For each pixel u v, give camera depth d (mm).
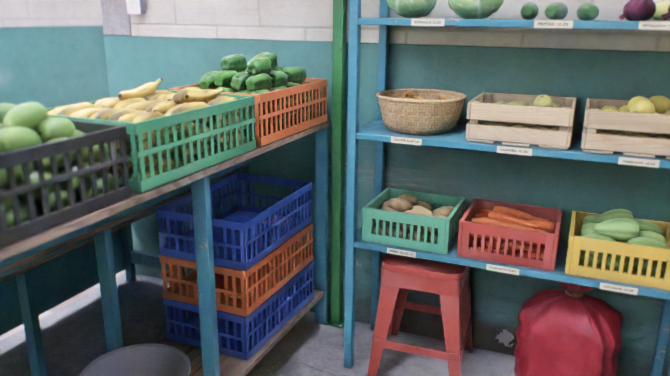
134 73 2599
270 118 1810
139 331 2389
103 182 1196
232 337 1907
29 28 3959
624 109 1749
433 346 2304
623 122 1613
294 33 2253
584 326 1821
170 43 2485
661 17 1695
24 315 1954
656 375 2016
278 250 2012
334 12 2118
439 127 1867
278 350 2265
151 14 2484
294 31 2251
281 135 1885
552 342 1875
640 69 1833
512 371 2147
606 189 1962
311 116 2085
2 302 2219
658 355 1996
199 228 1573
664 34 1784
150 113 1365
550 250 1781
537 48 1934
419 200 2181
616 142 1633
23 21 3911
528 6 1668
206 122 1548
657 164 1586
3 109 1130
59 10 4164
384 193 2169
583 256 1766
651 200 1917
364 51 2164
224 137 1584
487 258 1867
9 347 2265
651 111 1630
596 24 1557
